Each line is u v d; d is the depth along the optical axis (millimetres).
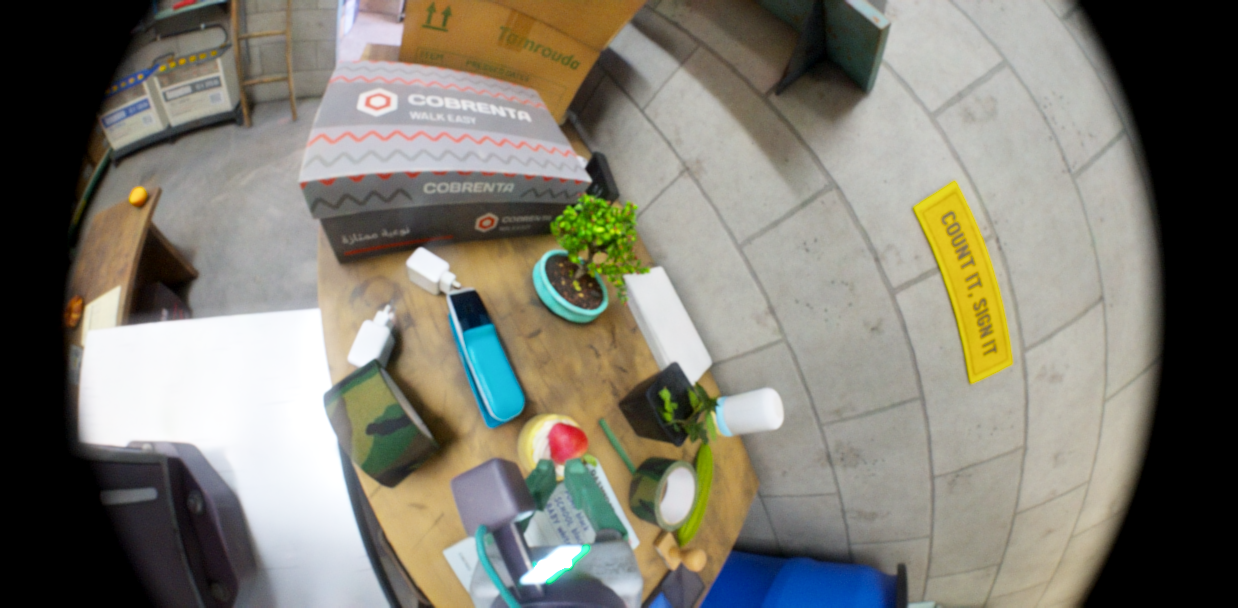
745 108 354
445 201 222
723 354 515
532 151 277
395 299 227
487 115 255
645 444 353
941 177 165
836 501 355
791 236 368
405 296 236
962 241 161
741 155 389
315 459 142
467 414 232
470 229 292
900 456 259
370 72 160
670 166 498
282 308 510
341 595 83
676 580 263
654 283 507
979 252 141
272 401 127
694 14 335
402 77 189
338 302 182
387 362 199
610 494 279
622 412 352
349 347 177
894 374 272
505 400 196
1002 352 118
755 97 334
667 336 460
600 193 377
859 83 201
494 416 189
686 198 493
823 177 303
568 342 351
